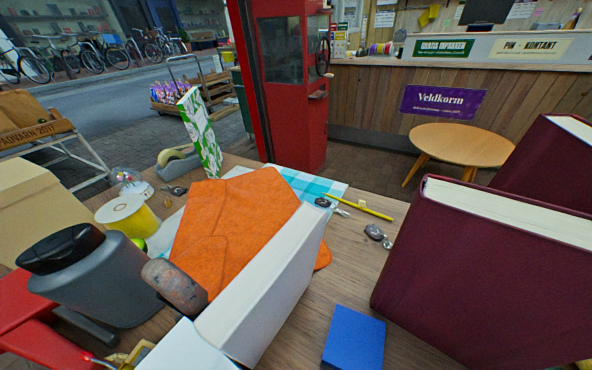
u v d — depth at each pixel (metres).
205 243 0.382
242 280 0.142
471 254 0.153
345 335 0.253
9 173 0.337
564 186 0.213
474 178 1.918
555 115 0.258
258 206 0.463
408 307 0.238
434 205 0.148
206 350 0.174
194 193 0.499
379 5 3.191
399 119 2.071
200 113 0.500
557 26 2.355
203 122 0.511
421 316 0.234
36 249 0.196
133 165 2.383
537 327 0.157
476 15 1.599
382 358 0.235
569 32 1.274
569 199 0.206
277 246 0.163
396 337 0.267
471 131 1.672
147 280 0.200
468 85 1.669
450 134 1.648
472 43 1.499
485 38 1.455
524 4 2.544
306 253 0.194
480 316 0.183
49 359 0.237
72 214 0.378
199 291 0.213
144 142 2.858
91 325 0.271
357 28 3.053
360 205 0.441
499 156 1.371
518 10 2.592
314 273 0.339
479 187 0.157
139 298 0.269
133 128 3.280
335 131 2.492
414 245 0.180
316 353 0.258
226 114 3.526
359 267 0.344
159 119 3.555
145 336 0.281
